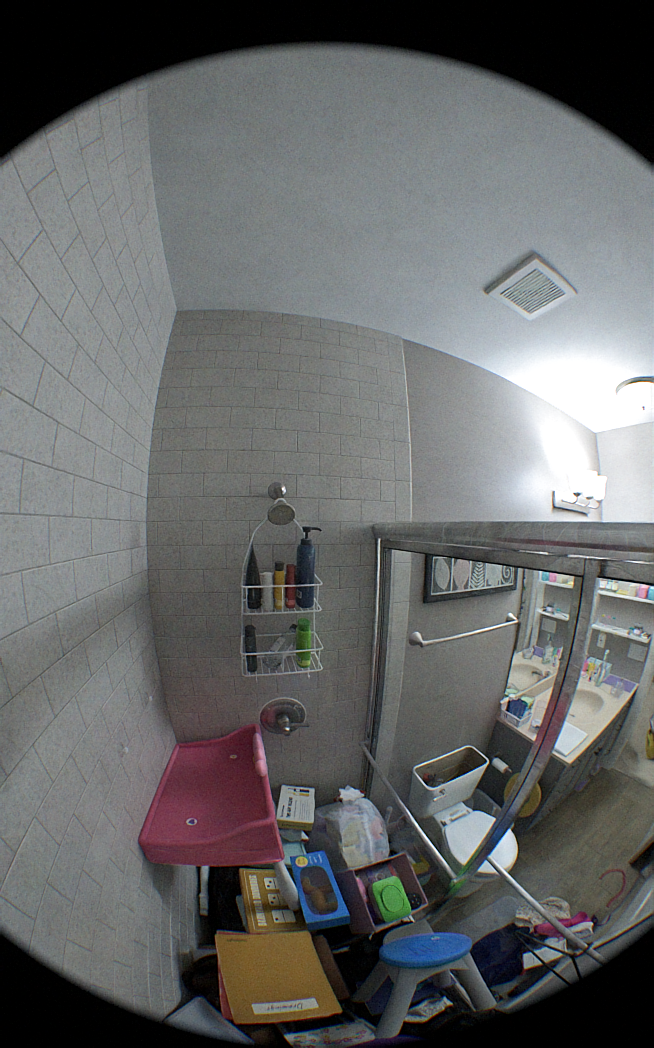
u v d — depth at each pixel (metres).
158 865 0.346
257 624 0.945
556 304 0.558
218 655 0.914
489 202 0.275
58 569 0.349
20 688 0.206
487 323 0.822
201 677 0.901
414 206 0.363
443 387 1.105
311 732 1.021
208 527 0.886
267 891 0.455
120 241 0.261
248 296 0.775
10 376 0.171
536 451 1.298
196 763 0.761
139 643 0.707
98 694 0.422
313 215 0.427
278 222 0.447
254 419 0.901
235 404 0.880
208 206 0.346
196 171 0.216
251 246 0.533
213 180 0.260
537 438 1.301
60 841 0.133
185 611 0.878
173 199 0.286
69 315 0.243
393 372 1.024
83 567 0.436
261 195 0.341
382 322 0.943
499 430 1.207
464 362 1.137
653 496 1.119
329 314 0.909
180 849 0.353
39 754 0.194
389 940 0.262
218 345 0.843
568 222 0.213
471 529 0.550
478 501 1.179
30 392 0.222
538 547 0.393
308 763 1.028
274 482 0.930
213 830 0.444
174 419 0.829
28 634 0.251
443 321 0.877
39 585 0.292
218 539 0.896
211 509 0.885
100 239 0.203
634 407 0.859
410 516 1.073
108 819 0.280
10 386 0.178
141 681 0.674
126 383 0.548
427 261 0.573
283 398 0.921
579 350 0.765
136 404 0.642
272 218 0.430
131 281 0.388
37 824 0.115
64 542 0.369
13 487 0.228
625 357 0.636
